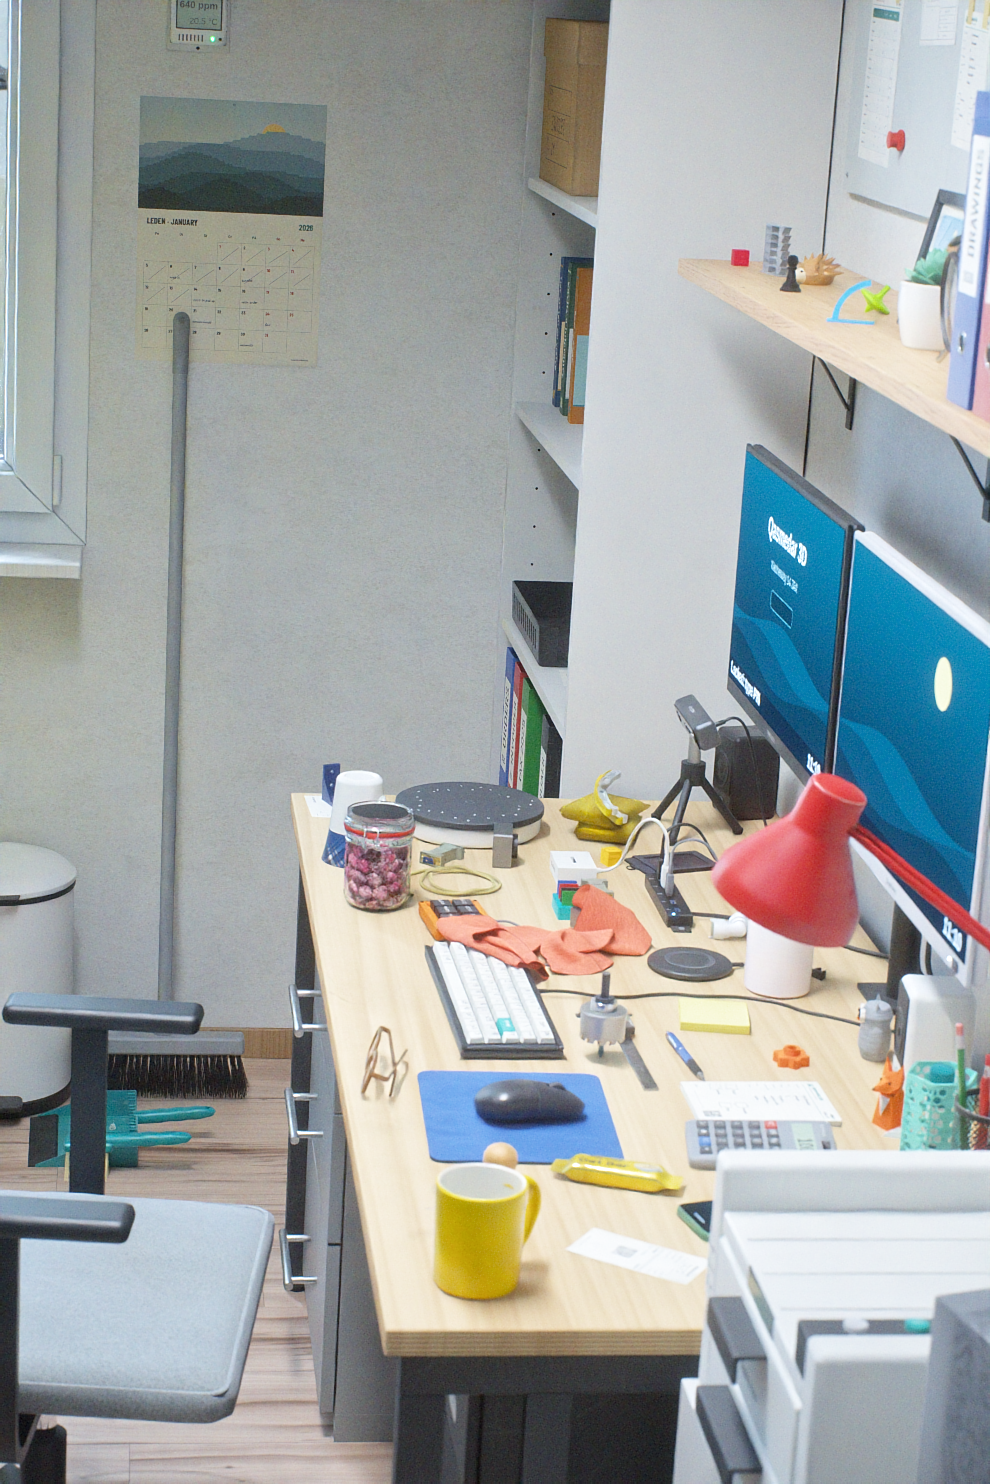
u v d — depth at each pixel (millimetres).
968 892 2609
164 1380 2851
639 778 4013
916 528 3365
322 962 3243
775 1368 2068
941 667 2713
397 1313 2404
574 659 3954
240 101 4504
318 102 4520
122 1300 3007
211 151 4519
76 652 4710
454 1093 2874
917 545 3359
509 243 4617
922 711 2774
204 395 4622
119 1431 3655
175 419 4581
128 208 4528
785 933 2420
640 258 3816
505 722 4701
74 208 4518
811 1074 2993
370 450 4680
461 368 4662
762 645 3480
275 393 4635
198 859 4831
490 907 3470
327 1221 3586
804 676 3261
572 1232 2580
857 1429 1969
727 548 3939
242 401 4632
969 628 2629
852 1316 2100
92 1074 3287
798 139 3799
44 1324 2936
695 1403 2221
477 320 4644
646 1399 2471
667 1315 2429
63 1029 4652
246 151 4526
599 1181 2678
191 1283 3057
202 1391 2846
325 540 4711
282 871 4855
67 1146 4384
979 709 2589
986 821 2575
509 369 4672
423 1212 2603
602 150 3779
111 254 4544
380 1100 2856
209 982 4893
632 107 3761
